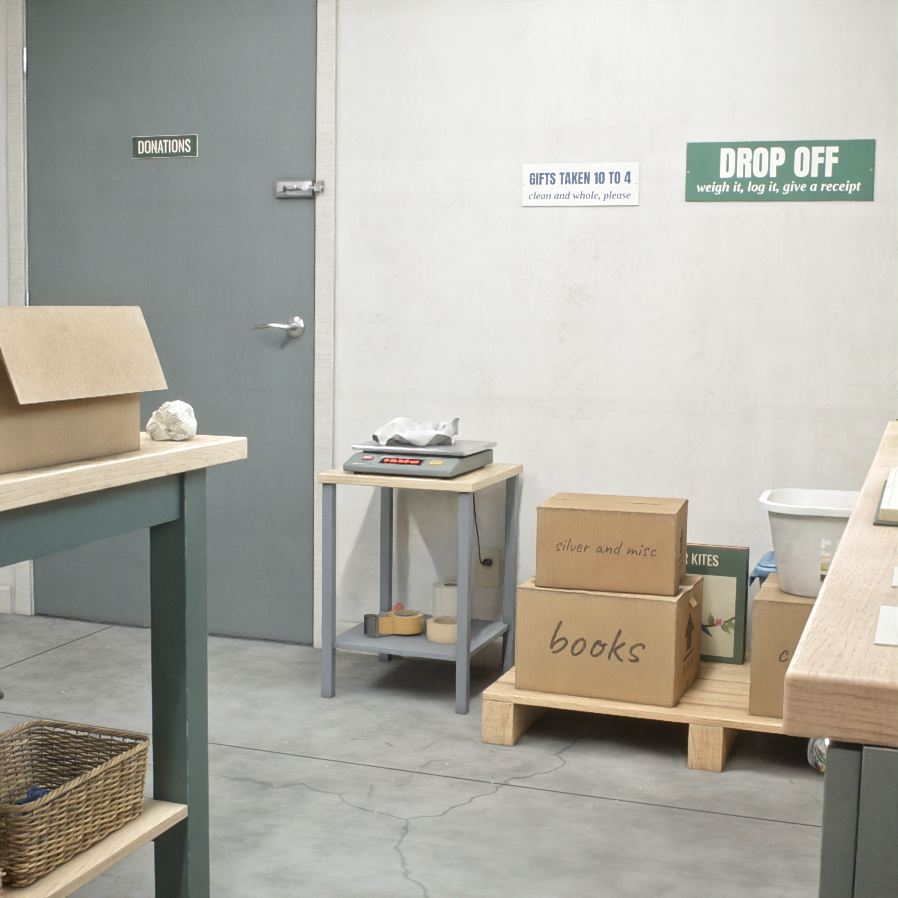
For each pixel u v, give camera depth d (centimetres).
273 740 333.0
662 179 373.3
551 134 382.6
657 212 374.6
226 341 424.0
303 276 412.9
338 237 407.7
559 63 379.9
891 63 350.1
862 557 98.8
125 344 196.9
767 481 371.5
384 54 397.2
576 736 339.8
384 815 285.3
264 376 420.7
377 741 333.7
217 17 414.5
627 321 380.4
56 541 189.0
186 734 224.1
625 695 325.1
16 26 437.8
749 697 315.3
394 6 394.7
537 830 278.3
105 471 189.1
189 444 215.6
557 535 329.1
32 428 181.0
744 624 360.9
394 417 407.1
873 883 67.0
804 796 299.3
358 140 402.5
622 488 385.5
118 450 200.8
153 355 202.8
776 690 312.9
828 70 355.6
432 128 394.4
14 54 439.0
